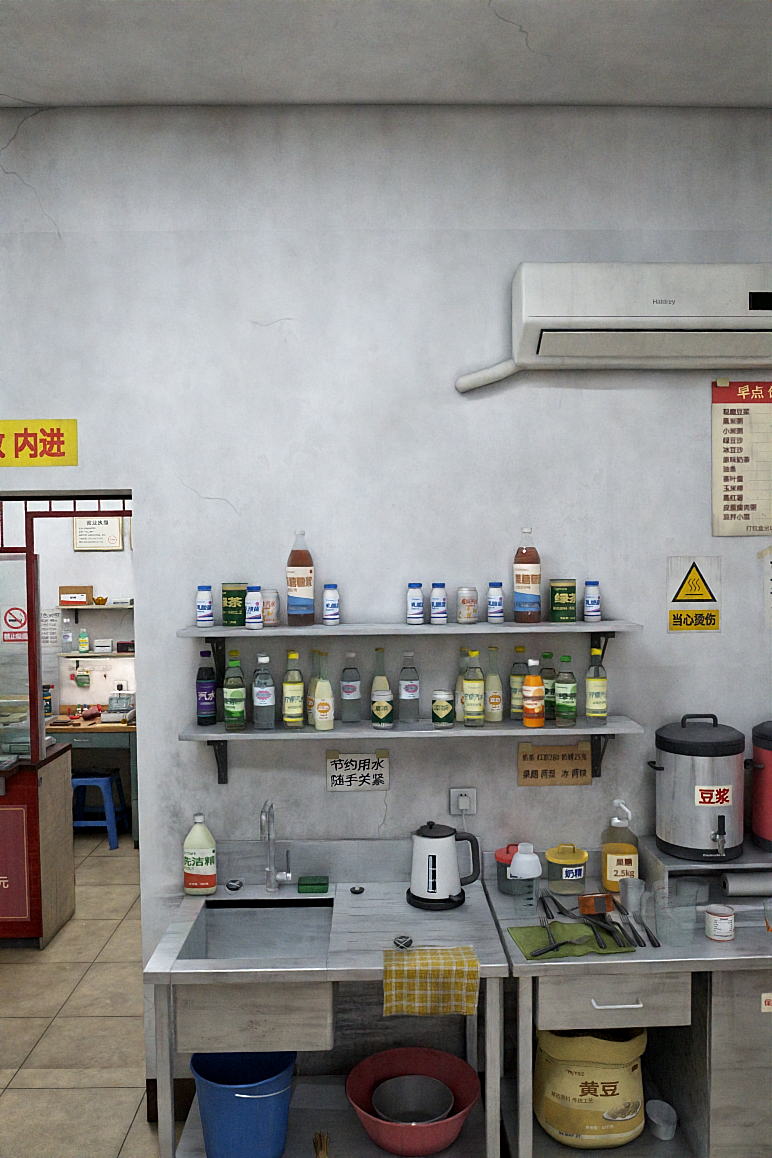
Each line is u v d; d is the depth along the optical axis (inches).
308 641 113.06
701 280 105.08
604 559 113.70
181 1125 113.65
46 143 110.47
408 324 112.23
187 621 112.61
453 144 111.73
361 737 105.27
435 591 110.68
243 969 89.58
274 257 111.58
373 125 111.41
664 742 106.51
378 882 113.66
